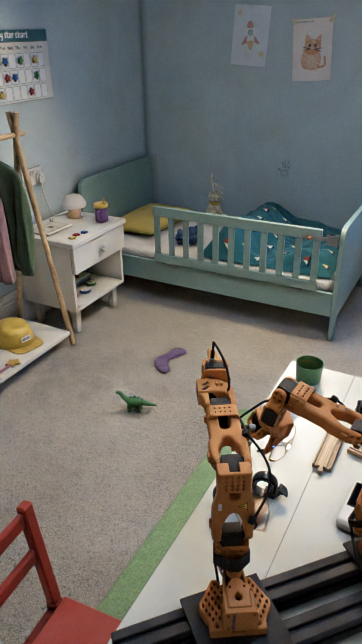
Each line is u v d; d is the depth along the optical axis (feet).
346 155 9.891
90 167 10.197
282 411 3.012
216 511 2.630
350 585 3.075
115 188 10.758
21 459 6.435
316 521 3.487
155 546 5.302
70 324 8.580
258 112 10.312
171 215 9.051
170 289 10.583
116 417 7.105
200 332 9.063
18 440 6.735
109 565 5.139
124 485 6.041
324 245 9.107
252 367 8.102
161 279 9.817
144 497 5.881
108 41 9.897
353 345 8.615
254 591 2.830
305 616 2.787
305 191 10.528
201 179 11.467
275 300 8.893
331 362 8.188
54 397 7.516
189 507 5.727
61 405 7.352
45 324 9.397
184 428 6.888
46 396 7.539
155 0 10.334
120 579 4.999
